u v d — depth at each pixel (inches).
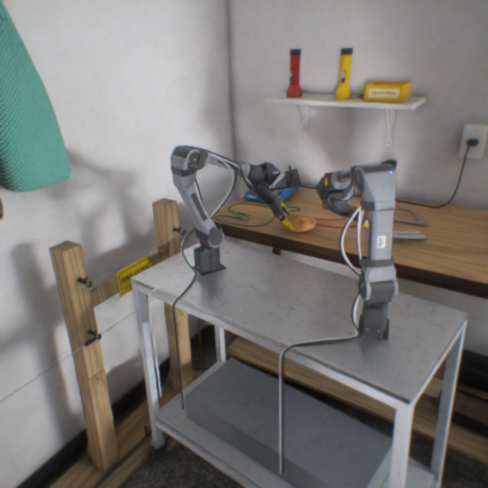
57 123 57.40
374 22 75.00
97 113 67.90
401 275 62.10
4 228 60.08
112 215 74.00
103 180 71.13
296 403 68.76
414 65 74.10
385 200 46.03
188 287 60.08
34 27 58.39
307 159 89.53
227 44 89.20
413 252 63.38
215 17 84.90
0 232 59.78
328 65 81.06
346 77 75.16
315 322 52.68
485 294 57.32
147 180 78.77
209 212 95.41
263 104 90.38
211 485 72.35
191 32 80.56
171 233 74.00
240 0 85.56
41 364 69.20
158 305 88.11
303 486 60.52
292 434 63.91
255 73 88.97
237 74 91.12
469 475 73.31
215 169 94.05
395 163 75.93
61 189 65.51
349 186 60.66
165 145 80.65
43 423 72.04
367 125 81.10
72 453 77.69
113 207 73.83
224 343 87.06
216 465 66.40
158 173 80.62
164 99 78.30
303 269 63.73
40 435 72.12
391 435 79.59
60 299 62.34
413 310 54.30
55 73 61.56
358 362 46.56
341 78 75.33
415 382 44.02
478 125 71.26
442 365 82.58
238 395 70.52
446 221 72.11
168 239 73.83
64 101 63.30
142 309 65.05
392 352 47.81
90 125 67.31
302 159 90.10
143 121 75.40
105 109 68.90
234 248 70.31
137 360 86.54
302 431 64.31
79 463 75.37
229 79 91.86
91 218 70.74
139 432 79.94
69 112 64.21
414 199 81.43
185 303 57.83
